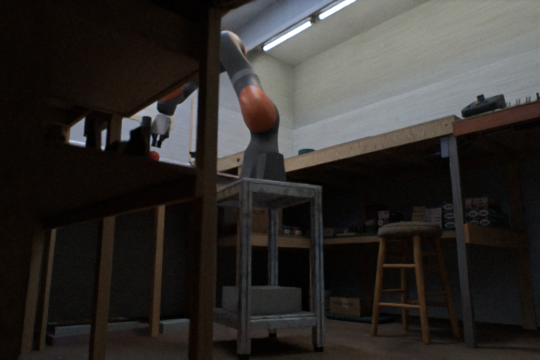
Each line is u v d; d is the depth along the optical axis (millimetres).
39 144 446
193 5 1132
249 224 1638
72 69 1082
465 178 2740
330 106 3697
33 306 1660
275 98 3889
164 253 2893
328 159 2502
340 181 3229
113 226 1338
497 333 2194
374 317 2099
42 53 461
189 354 875
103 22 865
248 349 1549
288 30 3428
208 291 893
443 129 1995
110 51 992
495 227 2098
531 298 2359
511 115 1673
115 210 1211
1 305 402
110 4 881
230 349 1737
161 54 1005
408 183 3039
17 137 432
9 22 442
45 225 1725
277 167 1842
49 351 1680
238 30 3448
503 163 2562
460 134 1816
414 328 2369
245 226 1628
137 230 2781
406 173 3039
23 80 444
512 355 1636
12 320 407
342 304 2733
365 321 2582
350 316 2669
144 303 2744
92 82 1158
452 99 2854
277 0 3116
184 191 938
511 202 2501
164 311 2833
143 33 926
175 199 963
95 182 999
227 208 2736
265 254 3533
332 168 2969
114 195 1177
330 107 3696
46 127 2121
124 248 2703
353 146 2377
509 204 2525
